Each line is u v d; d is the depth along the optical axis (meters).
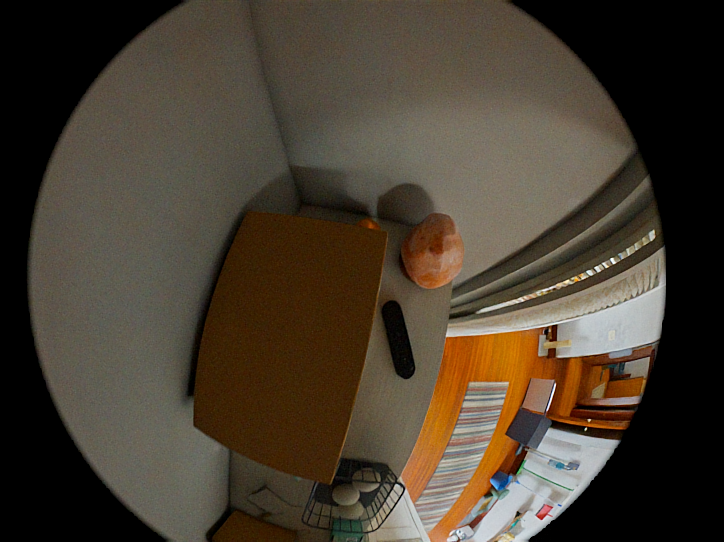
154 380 0.123
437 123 0.201
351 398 0.180
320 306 0.213
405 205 0.413
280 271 0.227
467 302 0.794
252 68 0.128
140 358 0.107
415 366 0.369
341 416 0.173
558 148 0.108
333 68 0.151
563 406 1.116
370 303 0.214
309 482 0.266
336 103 0.212
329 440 0.162
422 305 0.412
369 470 0.259
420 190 0.354
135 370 0.096
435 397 1.519
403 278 0.432
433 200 0.367
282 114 0.241
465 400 1.475
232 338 0.199
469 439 1.292
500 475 0.869
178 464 0.105
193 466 0.138
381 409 0.339
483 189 0.282
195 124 0.114
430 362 0.370
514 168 0.203
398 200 0.405
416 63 0.119
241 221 0.277
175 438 0.128
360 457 0.297
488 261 0.506
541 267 0.337
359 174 0.361
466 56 0.078
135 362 0.098
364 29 0.082
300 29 0.083
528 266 0.363
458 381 1.558
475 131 0.184
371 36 0.092
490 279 0.542
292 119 0.251
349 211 0.492
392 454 0.298
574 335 1.097
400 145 0.266
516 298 0.488
